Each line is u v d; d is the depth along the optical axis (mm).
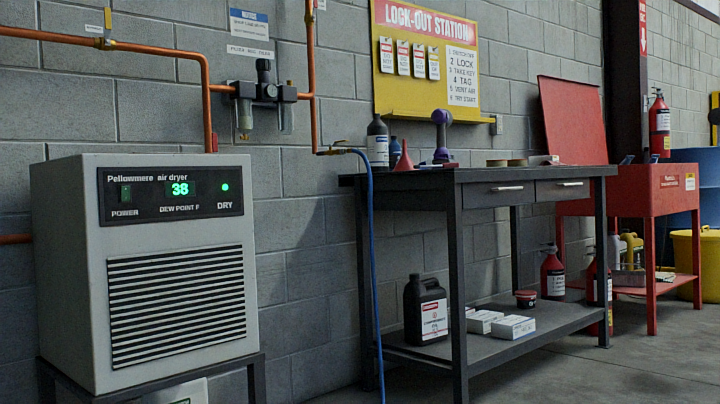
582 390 2239
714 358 2552
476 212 3032
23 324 1573
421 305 2229
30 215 1588
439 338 2290
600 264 2764
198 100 1935
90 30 1695
